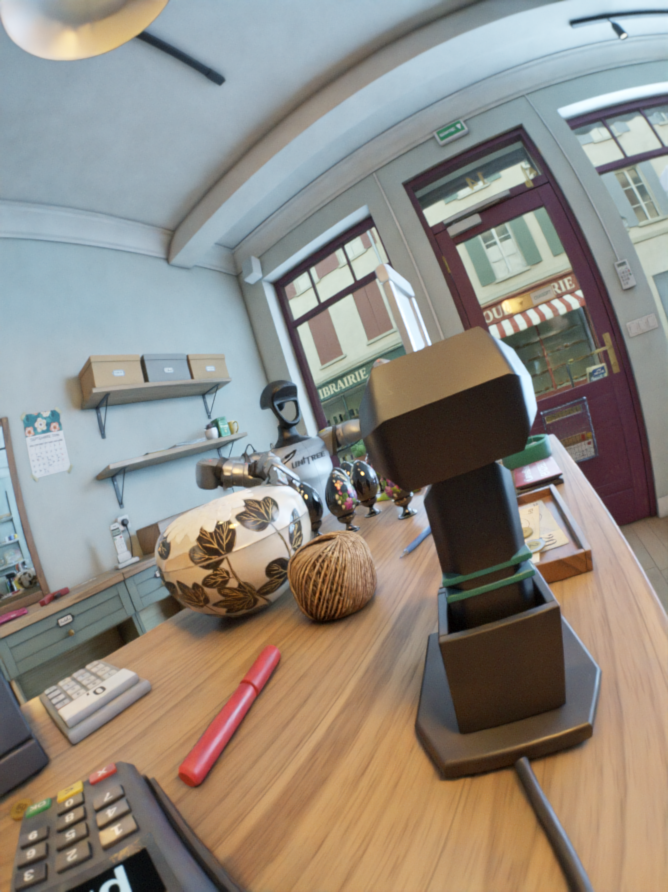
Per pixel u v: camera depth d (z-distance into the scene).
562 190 1.505
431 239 2.052
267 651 0.269
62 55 0.300
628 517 1.671
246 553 0.349
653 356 1.418
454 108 1.638
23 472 1.219
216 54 0.989
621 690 0.106
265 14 0.846
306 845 0.100
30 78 0.587
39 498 1.264
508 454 0.107
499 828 0.080
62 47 0.286
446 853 0.079
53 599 1.055
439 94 1.557
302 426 2.819
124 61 0.806
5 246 1.196
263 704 0.221
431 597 0.293
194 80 1.090
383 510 0.714
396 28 1.035
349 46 1.132
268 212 2.415
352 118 1.502
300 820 0.115
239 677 0.268
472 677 0.120
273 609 0.403
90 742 0.195
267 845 0.103
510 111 1.499
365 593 0.315
